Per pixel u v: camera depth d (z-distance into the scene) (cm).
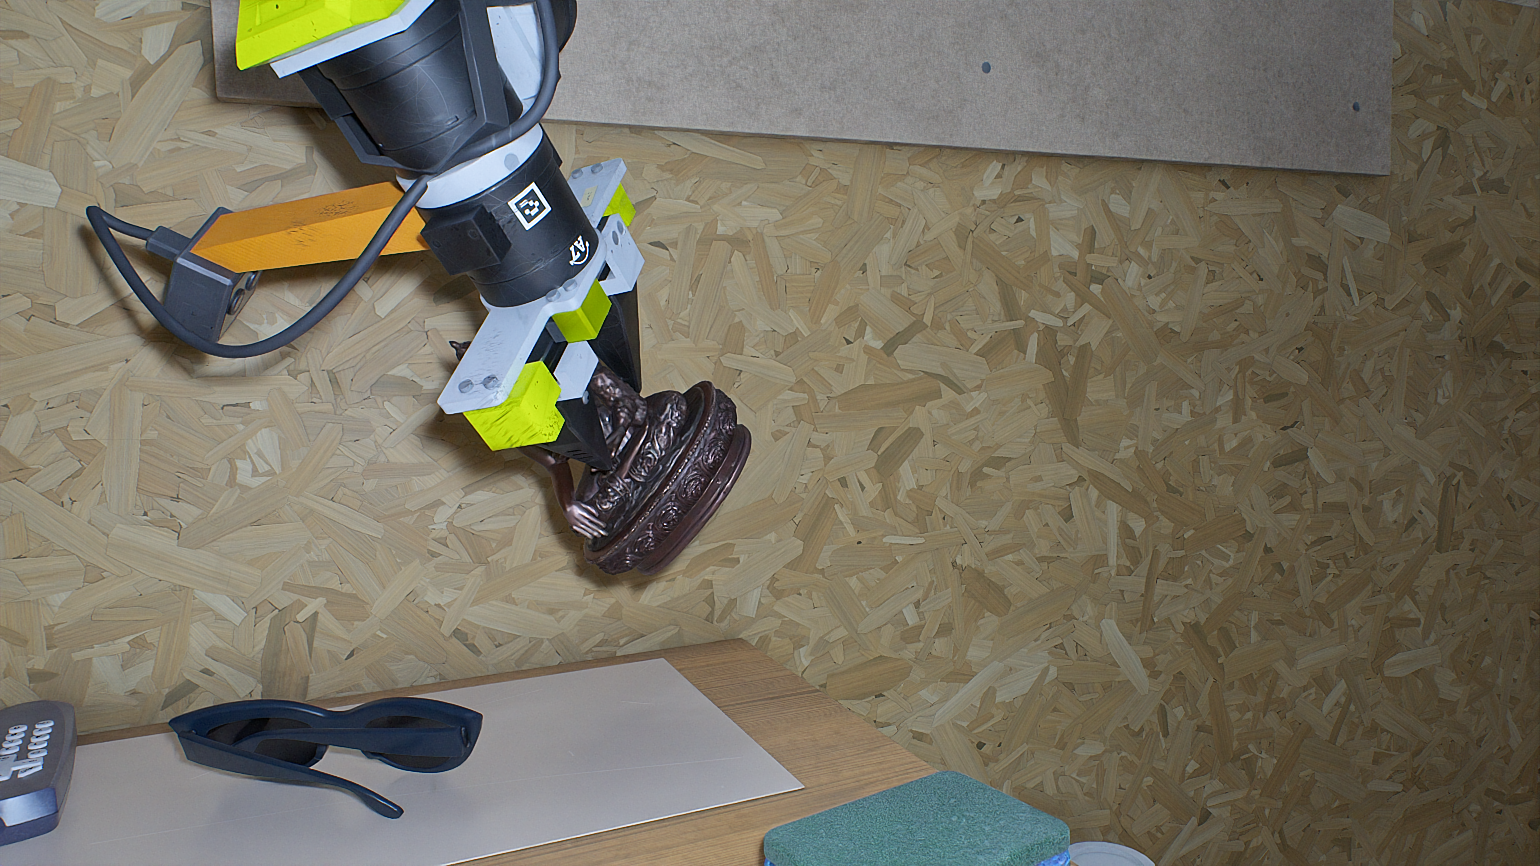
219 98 55.9
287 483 59.3
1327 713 96.5
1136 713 86.8
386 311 60.9
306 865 39.9
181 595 57.5
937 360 76.7
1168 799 88.9
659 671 63.3
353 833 42.5
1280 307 90.8
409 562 62.3
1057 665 83.1
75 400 54.9
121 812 45.2
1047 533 81.8
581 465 66.2
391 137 34.9
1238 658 91.3
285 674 59.9
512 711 56.8
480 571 64.0
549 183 37.9
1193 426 87.5
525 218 37.3
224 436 57.8
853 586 74.9
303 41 30.2
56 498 54.8
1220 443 88.9
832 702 57.2
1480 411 103.0
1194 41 83.2
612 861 39.8
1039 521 81.4
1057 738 83.5
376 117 34.4
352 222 39.0
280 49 30.5
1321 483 94.3
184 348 56.8
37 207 53.7
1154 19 81.4
